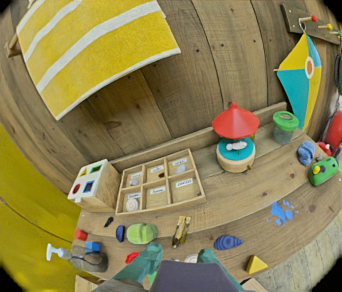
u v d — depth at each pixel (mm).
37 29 91
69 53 161
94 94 312
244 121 224
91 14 117
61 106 225
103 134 397
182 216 271
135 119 373
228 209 241
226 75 301
